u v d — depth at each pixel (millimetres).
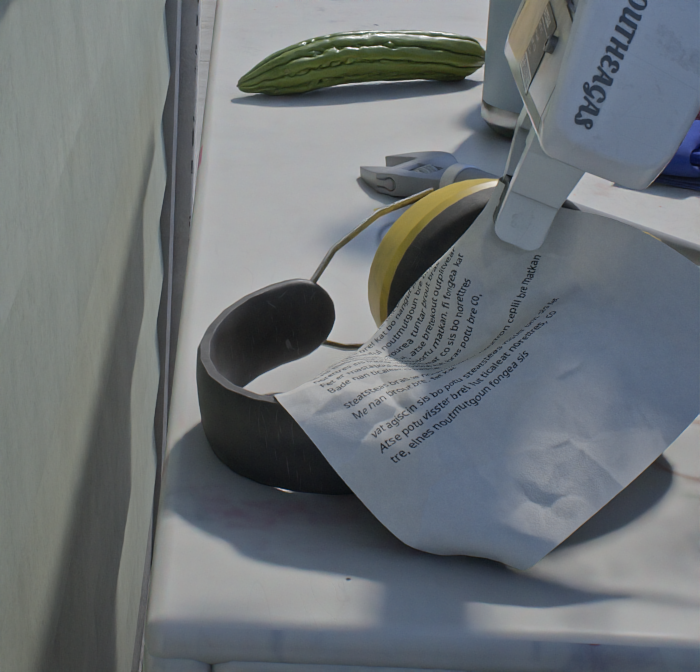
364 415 595
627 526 608
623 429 590
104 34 972
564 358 603
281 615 542
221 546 581
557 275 633
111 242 1185
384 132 1092
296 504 611
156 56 1720
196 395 695
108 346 1126
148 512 1886
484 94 1098
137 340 1466
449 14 1465
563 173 602
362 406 598
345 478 584
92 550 1086
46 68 726
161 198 1836
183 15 1939
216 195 950
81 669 1006
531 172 605
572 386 598
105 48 973
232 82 1200
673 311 615
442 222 688
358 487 582
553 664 539
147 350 1701
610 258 628
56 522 852
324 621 540
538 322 617
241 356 681
